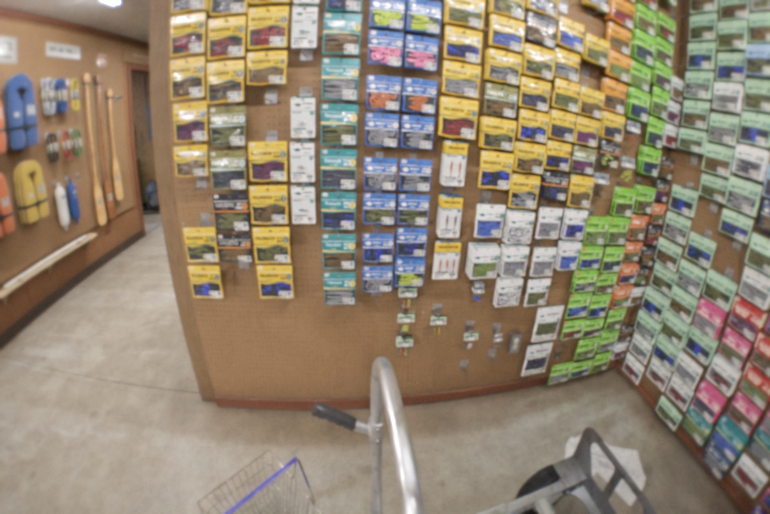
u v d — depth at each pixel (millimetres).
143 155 4679
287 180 1194
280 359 1510
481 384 1815
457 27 1189
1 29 979
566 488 998
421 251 1375
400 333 1587
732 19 968
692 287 1370
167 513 932
